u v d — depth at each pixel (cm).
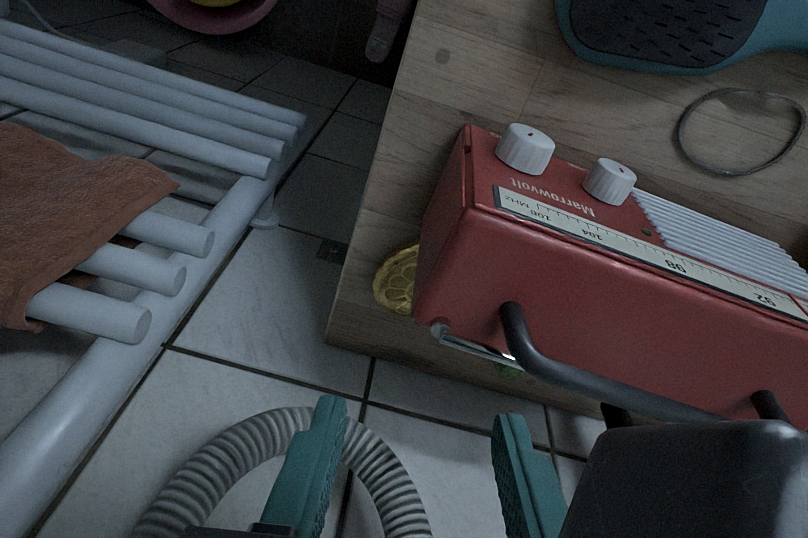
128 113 47.9
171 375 35.8
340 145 76.8
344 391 39.3
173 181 37.3
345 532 30.6
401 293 35.9
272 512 13.4
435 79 29.2
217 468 23.6
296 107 84.2
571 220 22.8
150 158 58.3
